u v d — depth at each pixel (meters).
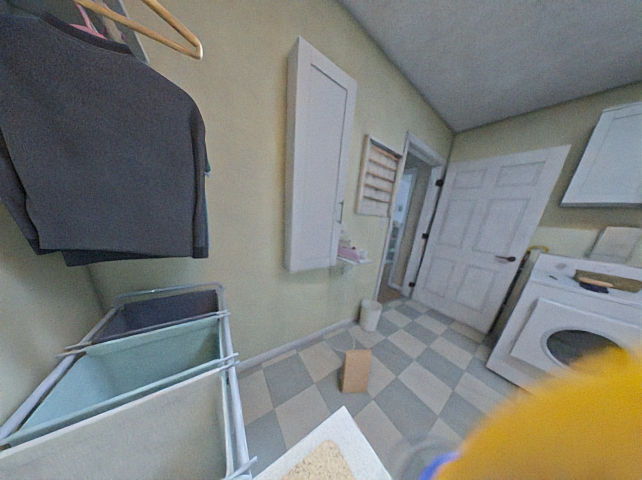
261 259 1.029
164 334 0.549
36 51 0.286
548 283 1.065
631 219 1.158
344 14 0.901
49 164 0.329
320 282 1.387
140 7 0.529
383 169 1.434
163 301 0.726
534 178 1.463
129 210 0.416
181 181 0.444
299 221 0.964
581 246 1.345
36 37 0.282
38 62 0.290
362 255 1.241
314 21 0.829
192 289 0.855
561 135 1.381
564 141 1.371
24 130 0.300
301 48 0.723
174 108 0.401
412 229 2.562
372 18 0.930
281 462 0.195
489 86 1.294
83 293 0.590
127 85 0.355
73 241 0.386
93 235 0.399
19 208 0.326
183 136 0.422
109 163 0.374
